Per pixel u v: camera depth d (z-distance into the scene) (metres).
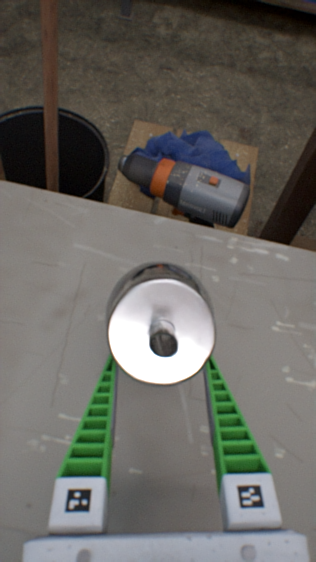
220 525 0.369
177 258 0.482
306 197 1.076
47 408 0.397
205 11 2.132
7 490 0.364
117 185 0.987
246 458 0.219
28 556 0.179
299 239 1.298
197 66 1.938
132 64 1.899
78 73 1.838
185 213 0.737
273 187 1.669
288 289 0.479
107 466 0.219
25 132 1.142
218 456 0.224
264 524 0.195
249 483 0.207
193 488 0.380
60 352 0.421
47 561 0.176
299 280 0.486
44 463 0.376
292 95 1.919
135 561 0.177
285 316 0.464
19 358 0.414
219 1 2.184
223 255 0.490
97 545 0.181
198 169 0.696
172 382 0.251
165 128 1.081
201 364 0.251
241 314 0.460
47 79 0.487
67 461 0.217
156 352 0.229
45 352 0.420
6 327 0.426
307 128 1.835
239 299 0.467
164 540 0.183
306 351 0.449
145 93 1.825
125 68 1.882
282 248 0.502
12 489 0.364
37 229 0.479
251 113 1.839
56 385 0.407
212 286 0.471
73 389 0.407
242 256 0.492
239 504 0.199
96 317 0.441
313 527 0.375
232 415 0.242
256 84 1.926
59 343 0.425
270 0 1.856
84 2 2.064
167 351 0.232
